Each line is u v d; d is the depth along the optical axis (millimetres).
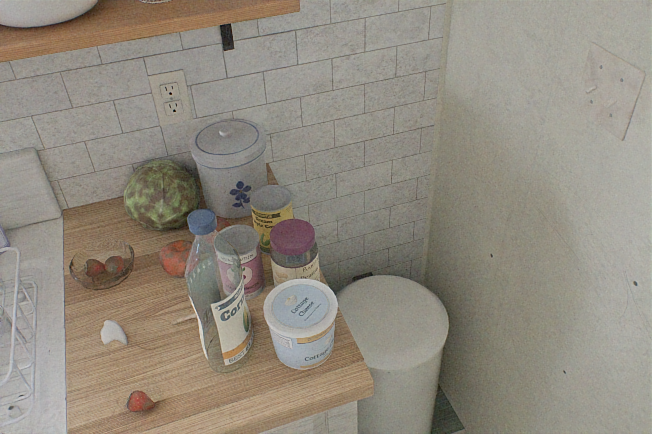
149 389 928
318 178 1462
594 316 1093
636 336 999
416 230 1696
